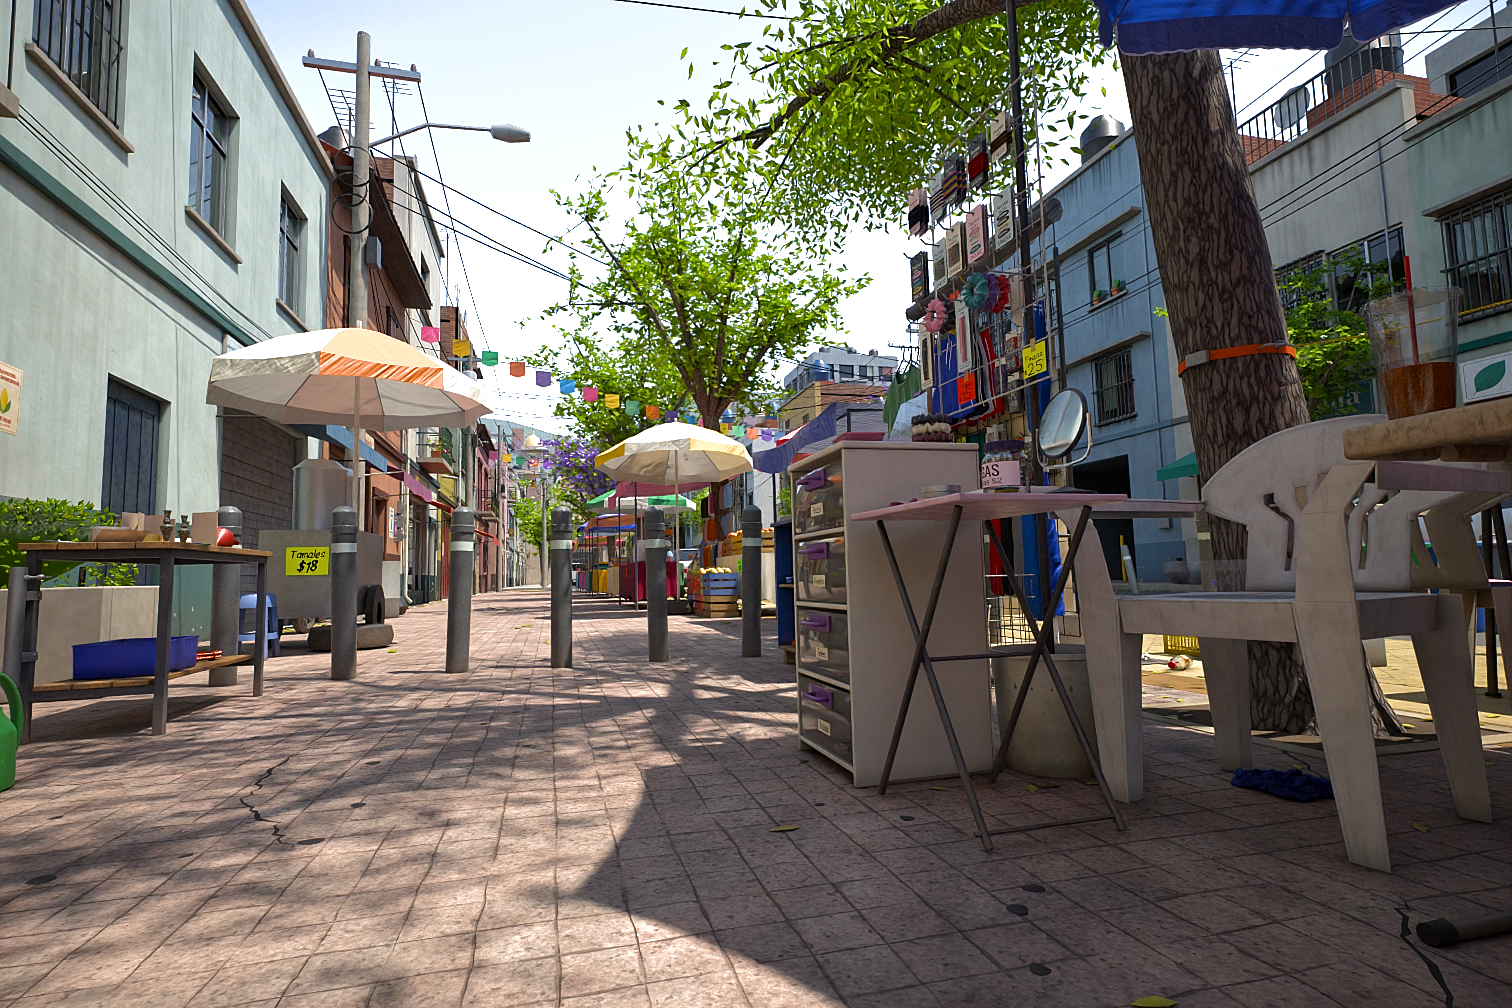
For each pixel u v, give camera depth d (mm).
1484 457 1133
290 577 6116
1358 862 1243
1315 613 1275
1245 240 2476
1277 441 1857
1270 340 2410
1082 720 1789
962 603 1860
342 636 4072
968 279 2019
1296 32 2538
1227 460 2419
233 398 6258
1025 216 2033
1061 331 3564
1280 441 1851
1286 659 2260
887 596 1811
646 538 4577
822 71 3983
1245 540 2365
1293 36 2535
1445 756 1471
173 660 2881
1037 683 1814
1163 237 2637
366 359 5473
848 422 6337
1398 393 1048
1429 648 1476
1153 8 2516
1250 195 2546
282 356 5319
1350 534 1674
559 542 4412
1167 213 2611
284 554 6121
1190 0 2497
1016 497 1365
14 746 1989
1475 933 987
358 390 6273
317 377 6698
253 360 5338
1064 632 3306
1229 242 2475
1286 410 2365
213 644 3924
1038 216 3433
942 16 3596
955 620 1851
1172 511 1882
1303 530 1283
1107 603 1604
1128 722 1594
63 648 3582
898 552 1830
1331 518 1247
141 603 3968
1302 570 1287
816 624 1922
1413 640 1495
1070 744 1786
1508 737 2084
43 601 3581
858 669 1775
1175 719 2421
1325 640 1264
